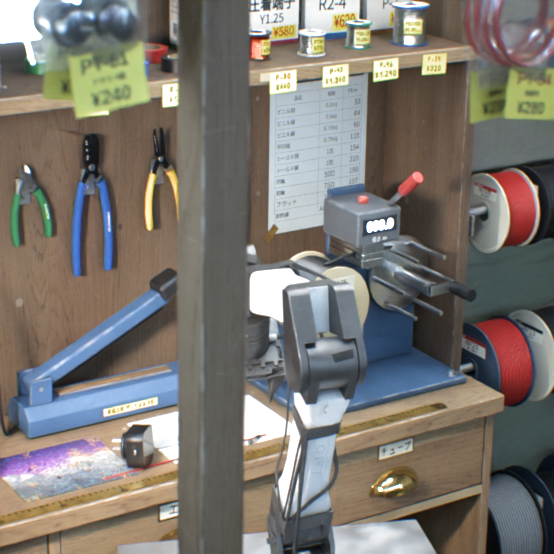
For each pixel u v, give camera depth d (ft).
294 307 6.490
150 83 7.660
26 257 8.409
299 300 6.506
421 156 9.221
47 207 8.322
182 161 3.444
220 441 3.591
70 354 8.406
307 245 9.409
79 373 8.781
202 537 3.638
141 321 8.615
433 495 8.996
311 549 7.085
